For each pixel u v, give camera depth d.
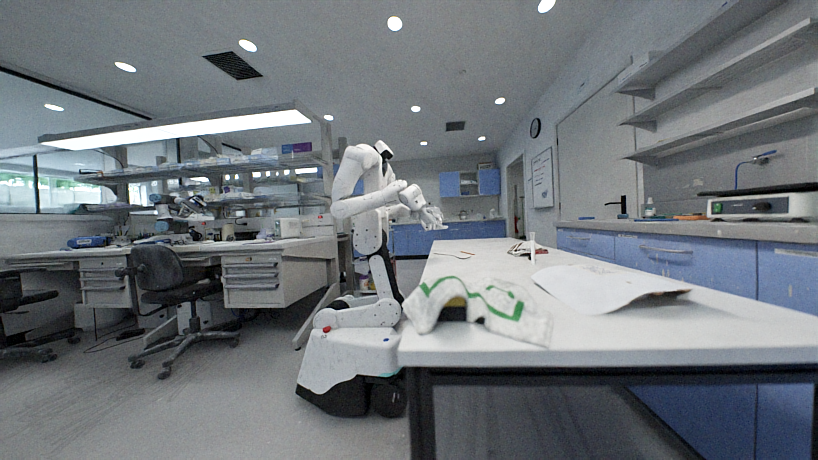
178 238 1.696
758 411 0.514
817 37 0.650
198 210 1.592
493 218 4.600
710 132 0.965
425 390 0.328
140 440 0.861
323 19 1.549
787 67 0.773
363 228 1.071
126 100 2.311
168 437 0.873
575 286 0.485
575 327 0.357
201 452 0.811
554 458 0.745
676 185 1.194
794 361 0.277
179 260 1.316
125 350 1.552
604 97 1.692
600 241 1.046
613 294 0.420
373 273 1.108
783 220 0.590
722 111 0.976
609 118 1.655
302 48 1.797
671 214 1.098
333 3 1.438
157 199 1.572
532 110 3.010
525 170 3.360
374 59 1.971
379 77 2.225
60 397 1.100
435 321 0.362
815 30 0.654
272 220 2.077
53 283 1.871
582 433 0.826
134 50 1.682
